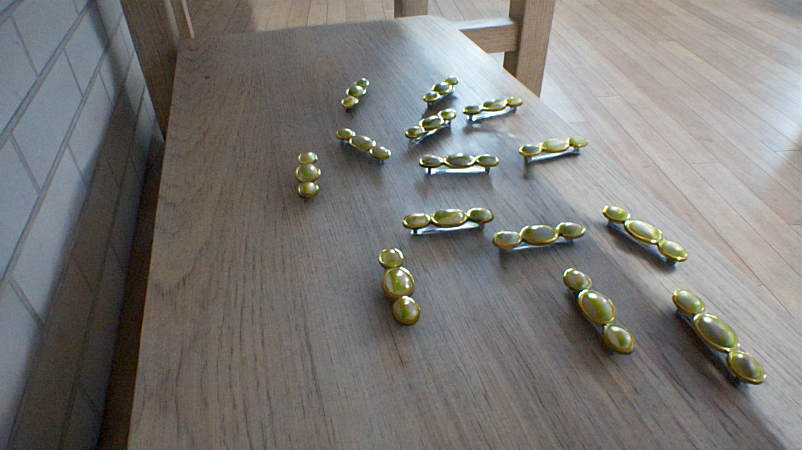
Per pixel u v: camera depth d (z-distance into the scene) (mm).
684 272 392
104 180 660
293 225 440
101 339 555
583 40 1375
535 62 969
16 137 447
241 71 707
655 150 925
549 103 1077
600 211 452
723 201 802
